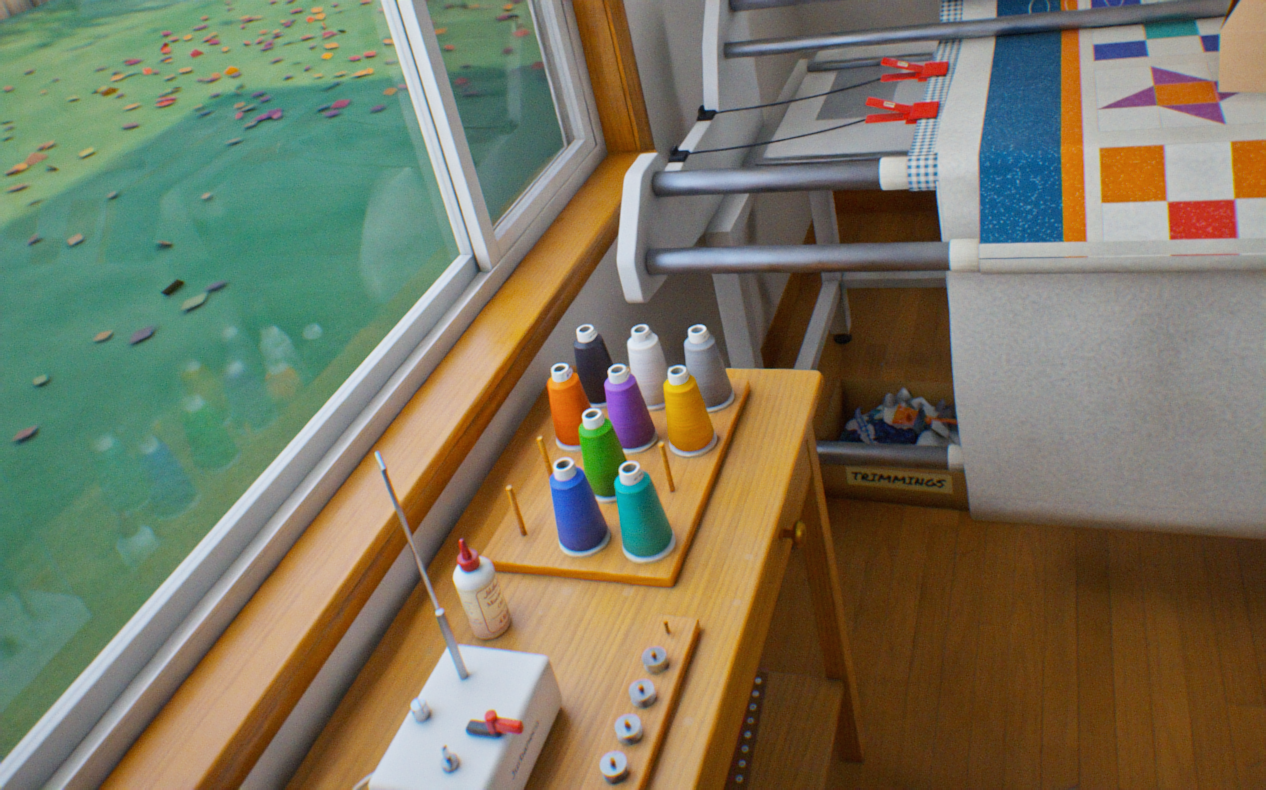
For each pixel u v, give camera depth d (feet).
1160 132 4.956
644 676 3.712
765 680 5.897
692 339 4.853
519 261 5.843
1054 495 5.947
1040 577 6.978
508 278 5.690
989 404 5.772
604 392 5.111
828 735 5.524
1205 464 5.580
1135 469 5.701
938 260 5.099
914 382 8.326
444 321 5.263
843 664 5.742
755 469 4.615
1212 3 5.983
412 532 4.424
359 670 4.163
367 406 4.725
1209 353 5.269
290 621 3.744
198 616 3.751
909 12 10.683
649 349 4.939
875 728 6.254
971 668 6.481
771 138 7.602
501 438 5.222
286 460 4.271
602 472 4.478
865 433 7.951
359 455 4.513
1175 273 5.087
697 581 4.114
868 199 11.738
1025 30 6.355
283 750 3.762
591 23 6.588
